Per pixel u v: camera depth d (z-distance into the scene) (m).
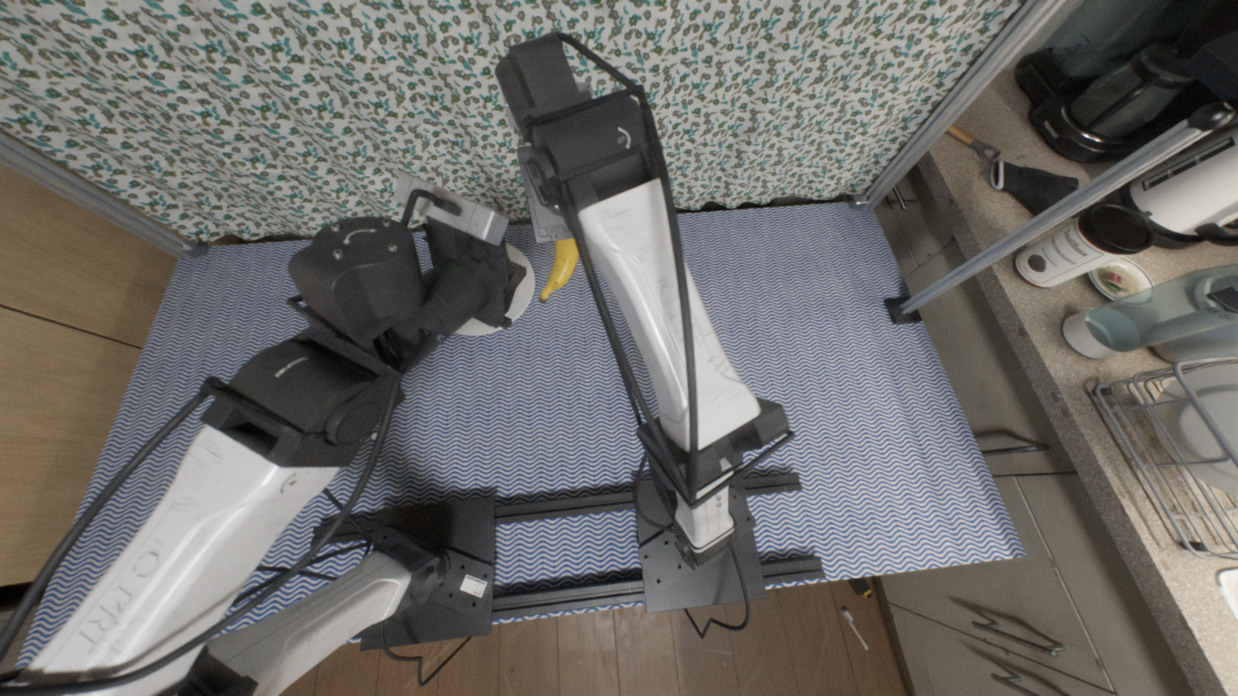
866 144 0.811
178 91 0.582
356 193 0.817
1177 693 0.571
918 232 0.948
